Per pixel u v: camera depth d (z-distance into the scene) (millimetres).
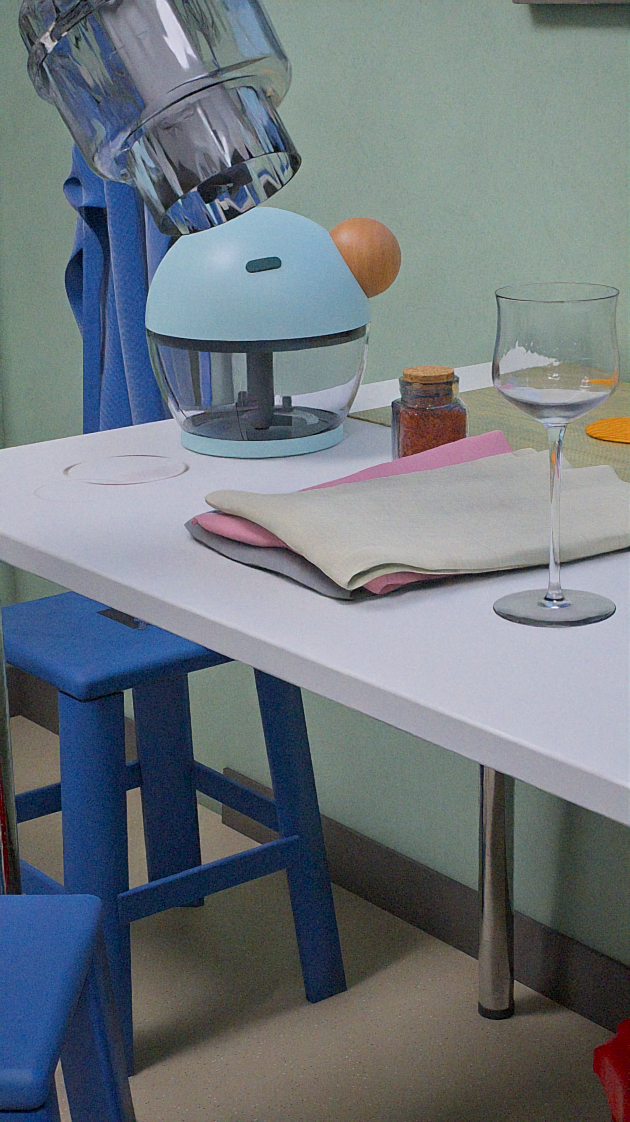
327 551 1353
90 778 2098
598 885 2235
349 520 1401
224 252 1720
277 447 1763
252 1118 2093
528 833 2314
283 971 2398
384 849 2534
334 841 2616
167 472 1725
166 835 2531
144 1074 2182
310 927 2305
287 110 2413
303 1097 2129
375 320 2356
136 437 1859
